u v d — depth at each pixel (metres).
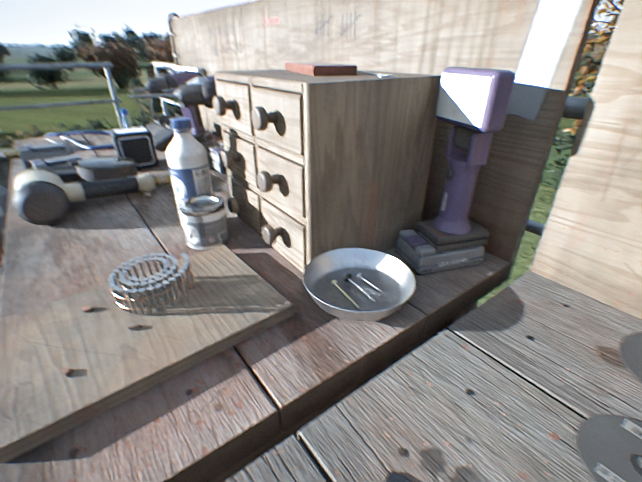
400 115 0.489
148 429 0.316
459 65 0.533
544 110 0.460
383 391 0.351
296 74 0.532
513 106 0.489
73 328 0.406
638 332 0.421
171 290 0.456
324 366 0.379
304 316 0.450
